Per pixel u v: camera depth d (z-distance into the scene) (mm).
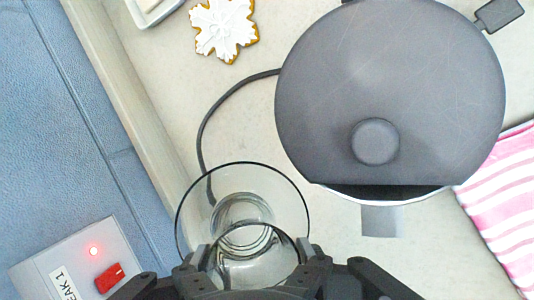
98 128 420
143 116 469
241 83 424
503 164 331
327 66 175
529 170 327
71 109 398
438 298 406
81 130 399
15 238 301
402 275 416
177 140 496
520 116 328
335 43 172
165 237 446
